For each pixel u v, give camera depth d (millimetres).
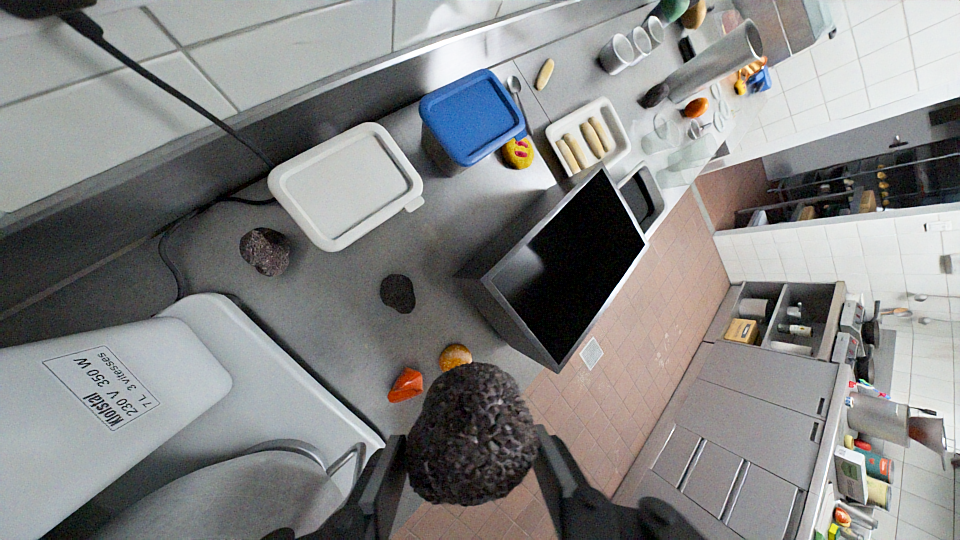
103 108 153
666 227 2150
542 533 1501
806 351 1767
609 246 458
